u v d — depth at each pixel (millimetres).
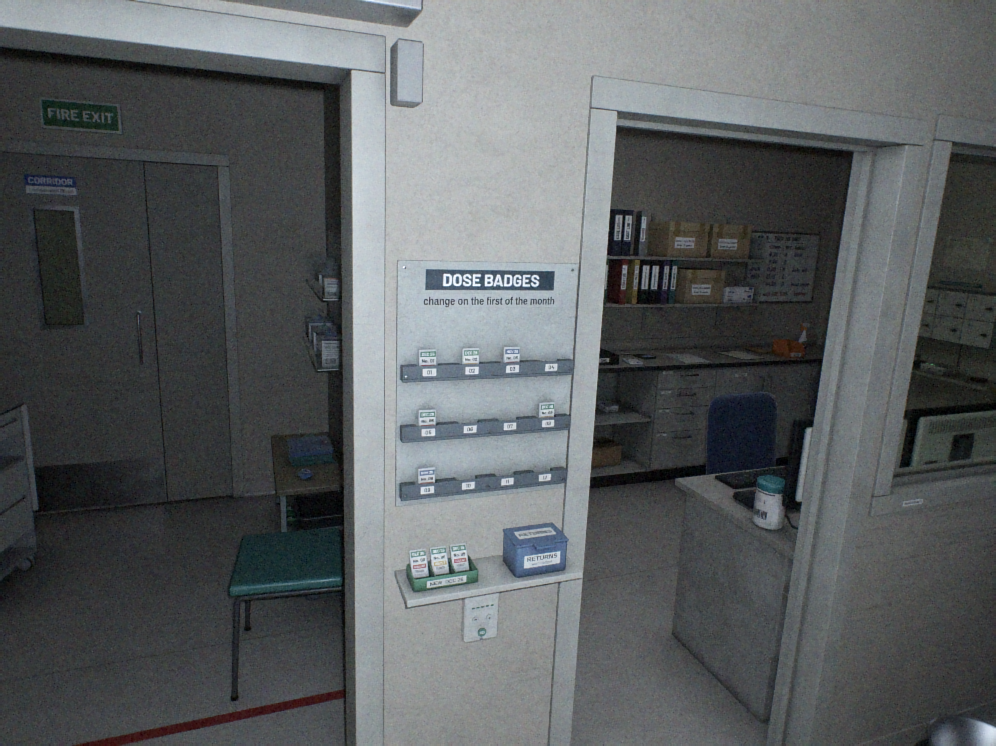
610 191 1500
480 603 1591
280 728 2402
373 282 1354
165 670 2677
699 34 1508
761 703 2520
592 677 2745
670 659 2881
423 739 1653
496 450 1540
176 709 2471
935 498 2148
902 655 2286
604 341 5045
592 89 1435
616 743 2399
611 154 1481
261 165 3957
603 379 5110
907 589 2217
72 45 1164
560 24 1389
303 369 4302
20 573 3330
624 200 4867
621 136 4749
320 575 2552
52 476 3932
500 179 1415
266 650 2826
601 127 1459
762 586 2492
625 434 5077
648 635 3044
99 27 1102
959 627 2371
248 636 2914
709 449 3121
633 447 4976
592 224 1501
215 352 4108
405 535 1515
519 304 1481
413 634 1578
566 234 1497
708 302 4991
